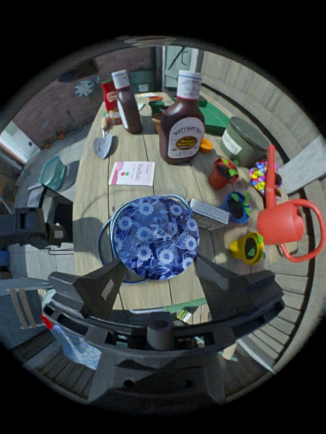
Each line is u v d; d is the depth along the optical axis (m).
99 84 0.711
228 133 0.219
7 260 0.955
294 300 0.125
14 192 1.385
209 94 0.343
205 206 0.178
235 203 0.201
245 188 0.262
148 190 0.264
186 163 0.278
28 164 1.531
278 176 0.153
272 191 0.176
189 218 0.114
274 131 0.136
